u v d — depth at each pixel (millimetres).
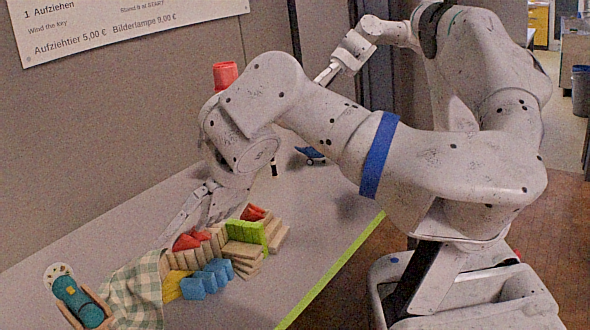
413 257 1055
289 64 451
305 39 2850
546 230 1814
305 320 1547
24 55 814
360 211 916
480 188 351
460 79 521
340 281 1738
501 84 463
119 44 1033
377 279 1194
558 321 898
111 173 1083
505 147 378
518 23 2353
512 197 349
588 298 1348
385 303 1127
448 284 981
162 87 1181
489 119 460
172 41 1178
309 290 694
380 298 1172
